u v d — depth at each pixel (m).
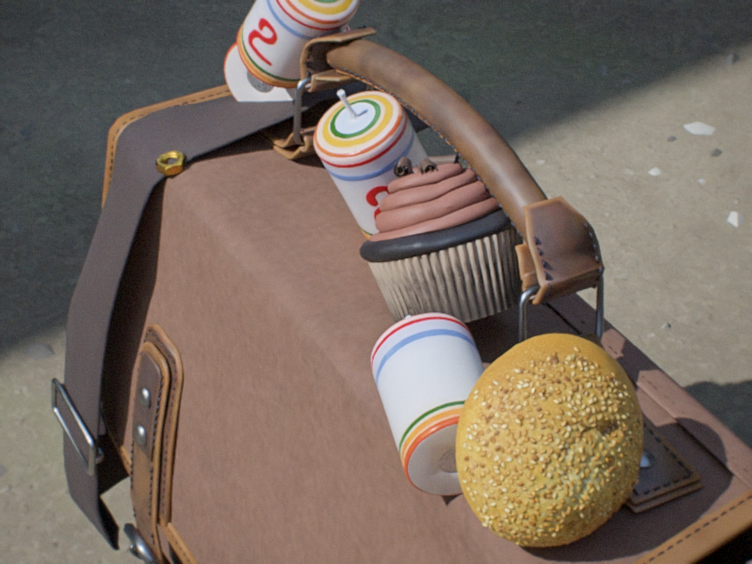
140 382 0.864
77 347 0.908
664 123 1.396
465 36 1.505
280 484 0.772
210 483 0.830
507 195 0.686
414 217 0.689
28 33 1.530
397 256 0.686
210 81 1.463
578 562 0.635
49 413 1.161
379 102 0.742
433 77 0.727
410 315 0.697
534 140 1.384
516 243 0.698
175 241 0.826
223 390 0.806
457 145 0.706
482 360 0.714
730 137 1.379
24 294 1.257
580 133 1.389
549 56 1.477
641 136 1.383
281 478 0.771
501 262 0.691
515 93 1.435
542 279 0.668
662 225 1.296
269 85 0.839
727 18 1.514
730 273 1.251
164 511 0.879
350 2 0.779
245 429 0.794
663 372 0.716
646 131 1.388
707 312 1.219
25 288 1.262
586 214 1.308
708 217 1.301
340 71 0.781
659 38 1.493
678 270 1.255
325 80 0.780
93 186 1.355
